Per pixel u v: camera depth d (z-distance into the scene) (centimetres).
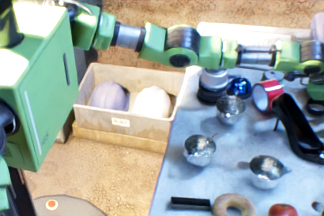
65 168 224.0
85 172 220.1
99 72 243.0
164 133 210.2
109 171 218.1
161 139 214.0
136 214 198.1
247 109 133.8
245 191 113.3
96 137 231.6
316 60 102.2
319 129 124.1
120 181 212.7
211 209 111.1
